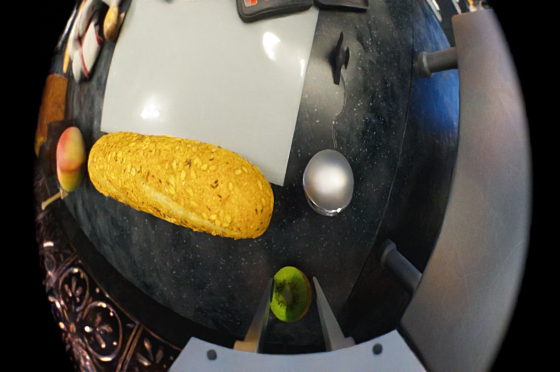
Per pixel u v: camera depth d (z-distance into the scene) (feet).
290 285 0.539
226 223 0.364
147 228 0.497
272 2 0.392
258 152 0.518
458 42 0.207
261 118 0.499
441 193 0.740
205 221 0.369
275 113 0.502
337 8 0.439
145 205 0.328
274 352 0.666
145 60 0.371
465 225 0.233
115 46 0.295
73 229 0.307
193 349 0.191
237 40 0.433
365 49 0.496
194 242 0.541
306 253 0.618
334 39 0.475
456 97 0.632
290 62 0.475
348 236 0.637
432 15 0.474
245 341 0.278
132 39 0.324
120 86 0.358
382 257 0.651
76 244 0.290
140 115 0.413
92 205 0.403
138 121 0.415
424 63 0.498
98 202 0.415
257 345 0.264
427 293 0.318
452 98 0.624
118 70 0.336
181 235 0.528
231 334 0.660
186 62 0.416
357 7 0.427
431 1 1.391
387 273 0.746
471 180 0.226
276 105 0.497
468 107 0.227
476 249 0.171
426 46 0.521
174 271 0.551
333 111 0.528
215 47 0.425
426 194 0.698
